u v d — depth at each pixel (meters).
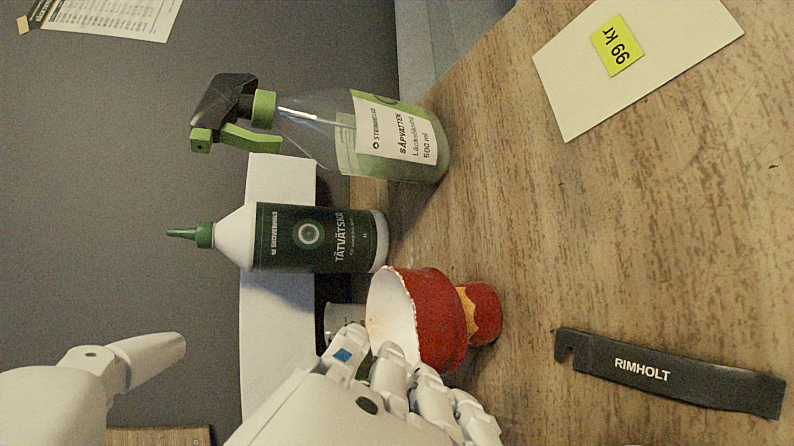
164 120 0.443
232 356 0.414
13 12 0.320
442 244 0.292
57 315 0.304
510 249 0.216
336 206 0.560
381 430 0.055
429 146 0.278
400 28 0.673
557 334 0.168
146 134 0.424
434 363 0.169
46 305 0.298
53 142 0.345
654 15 0.128
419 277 0.191
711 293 0.104
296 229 0.337
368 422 0.055
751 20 0.088
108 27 0.415
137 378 0.065
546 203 0.192
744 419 0.081
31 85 0.333
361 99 0.269
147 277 0.383
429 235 0.313
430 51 0.694
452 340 0.175
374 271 0.404
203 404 0.374
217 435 0.369
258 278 0.416
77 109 0.372
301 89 0.583
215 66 0.507
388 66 0.708
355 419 0.054
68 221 0.339
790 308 0.076
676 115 0.123
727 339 0.095
